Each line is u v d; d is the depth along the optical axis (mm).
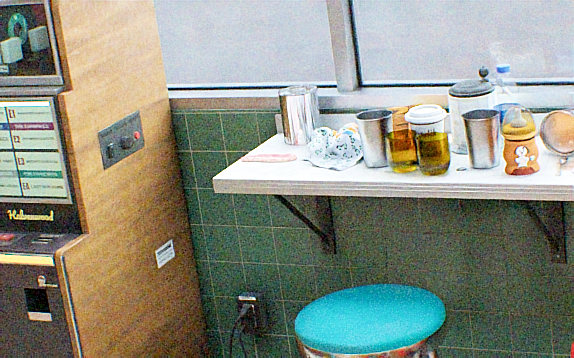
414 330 3050
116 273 3599
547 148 3193
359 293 3249
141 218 3702
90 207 3490
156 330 3777
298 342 3151
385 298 3198
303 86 3587
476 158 3161
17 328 3524
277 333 3922
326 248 3749
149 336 3746
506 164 3115
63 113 3401
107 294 3564
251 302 3874
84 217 3478
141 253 3705
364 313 3133
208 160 3832
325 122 3615
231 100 3746
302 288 3836
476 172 3150
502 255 3538
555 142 3194
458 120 3286
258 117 3718
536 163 3093
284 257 3828
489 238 3538
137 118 3671
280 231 3806
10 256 3448
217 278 3950
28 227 3569
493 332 3622
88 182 3481
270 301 3897
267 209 3801
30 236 3531
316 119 3543
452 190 3113
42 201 3510
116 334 3603
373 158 3276
